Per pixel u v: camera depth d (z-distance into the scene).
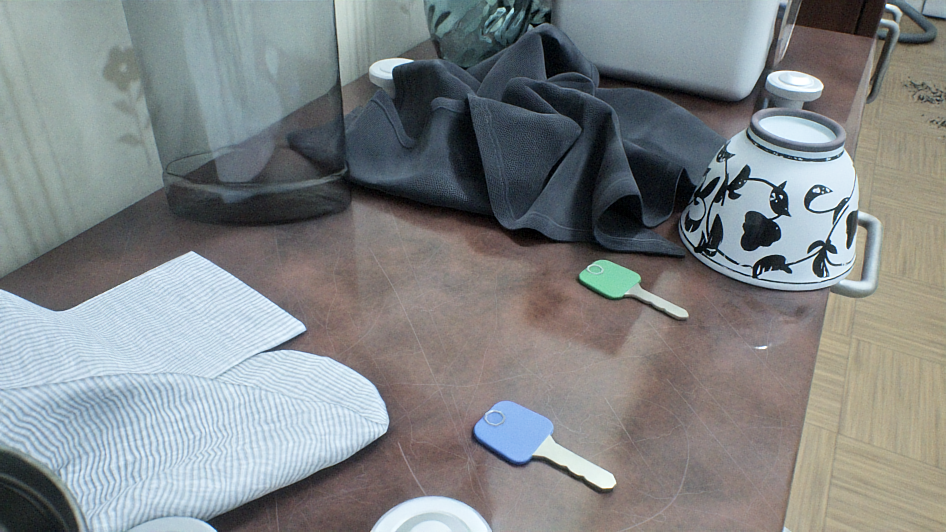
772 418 0.269
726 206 0.334
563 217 0.369
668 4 0.484
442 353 0.292
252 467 0.221
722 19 0.473
